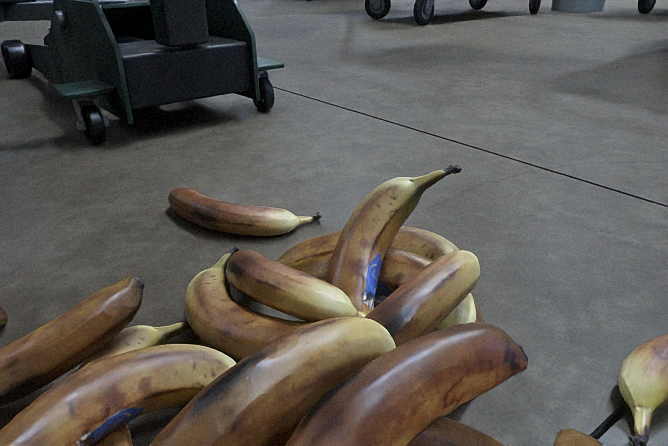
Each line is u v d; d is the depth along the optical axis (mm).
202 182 654
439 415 209
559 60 1400
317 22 2383
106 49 757
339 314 313
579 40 1743
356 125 869
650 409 297
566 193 605
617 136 795
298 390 201
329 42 1777
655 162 692
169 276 458
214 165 708
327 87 1137
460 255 303
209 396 191
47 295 434
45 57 1144
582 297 419
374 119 900
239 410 188
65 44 955
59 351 302
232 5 865
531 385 333
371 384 201
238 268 355
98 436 252
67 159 741
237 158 732
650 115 899
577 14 2574
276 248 499
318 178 659
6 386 292
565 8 2700
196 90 831
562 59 1414
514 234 517
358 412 195
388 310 272
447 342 218
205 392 195
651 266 459
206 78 834
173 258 485
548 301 415
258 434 191
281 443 236
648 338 372
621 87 1098
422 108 962
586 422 305
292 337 212
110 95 809
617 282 437
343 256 357
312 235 522
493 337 226
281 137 816
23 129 885
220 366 302
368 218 366
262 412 191
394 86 1135
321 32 2037
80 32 846
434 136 808
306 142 791
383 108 967
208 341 336
